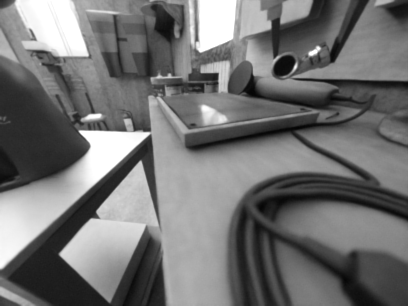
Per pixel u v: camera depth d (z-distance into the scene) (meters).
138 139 0.420
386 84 0.279
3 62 0.236
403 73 0.251
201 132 0.154
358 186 0.099
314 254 0.059
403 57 0.248
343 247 0.070
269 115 0.195
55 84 1.744
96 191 0.259
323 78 0.365
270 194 0.082
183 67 1.721
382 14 0.261
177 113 0.215
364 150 0.154
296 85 0.349
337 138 0.183
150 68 2.215
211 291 0.057
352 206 0.091
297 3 0.330
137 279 0.539
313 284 0.058
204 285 0.058
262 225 0.070
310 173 0.112
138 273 0.555
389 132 0.177
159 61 2.211
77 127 2.266
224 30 0.885
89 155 0.341
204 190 0.106
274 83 0.403
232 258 0.062
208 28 1.081
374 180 0.104
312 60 0.218
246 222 0.079
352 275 0.052
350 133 0.196
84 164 0.307
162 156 0.151
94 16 1.668
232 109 0.231
